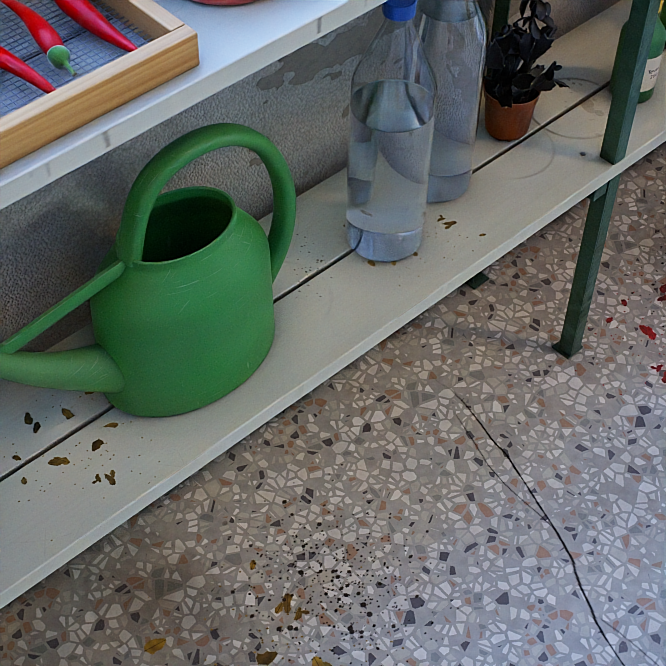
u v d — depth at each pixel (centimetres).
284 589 159.6
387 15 125.1
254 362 134.0
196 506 167.4
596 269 172.9
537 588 160.1
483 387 181.0
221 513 166.8
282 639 155.1
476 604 158.6
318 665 152.9
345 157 158.5
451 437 175.2
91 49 97.9
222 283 123.2
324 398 179.4
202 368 127.9
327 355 137.3
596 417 177.8
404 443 174.5
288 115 145.9
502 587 160.2
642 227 202.5
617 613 157.9
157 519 166.0
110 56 97.5
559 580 160.9
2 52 94.5
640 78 149.4
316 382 136.6
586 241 168.9
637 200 206.6
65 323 139.5
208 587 159.6
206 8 103.2
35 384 119.8
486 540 164.6
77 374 122.7
